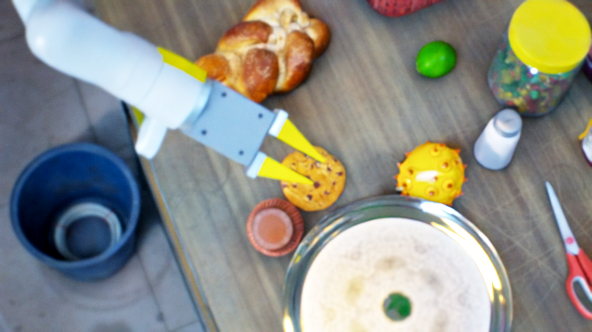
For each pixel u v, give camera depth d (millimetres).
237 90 1390
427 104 1488
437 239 1372
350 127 1453
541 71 1388
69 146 2165
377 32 1525
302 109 1452
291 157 1408
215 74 1387
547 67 1376
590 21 1597
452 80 1511
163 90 1078
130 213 2303
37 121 2416
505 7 1581
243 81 1389
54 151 2154
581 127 1514
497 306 1344
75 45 1014
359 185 1418
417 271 1349
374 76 1493
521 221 1435
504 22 1569
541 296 1394
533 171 1471
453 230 1379
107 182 2277
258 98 1398
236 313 1315
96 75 1046
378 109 1472
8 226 2296
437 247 1367
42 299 2240
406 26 1537
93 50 1029
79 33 1012
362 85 1484
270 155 1415
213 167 1393
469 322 1331
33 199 2185
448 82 1509
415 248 1362
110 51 1041
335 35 1511
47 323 2220
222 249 1348
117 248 2083
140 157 2074
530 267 1409
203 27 1481
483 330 1330
